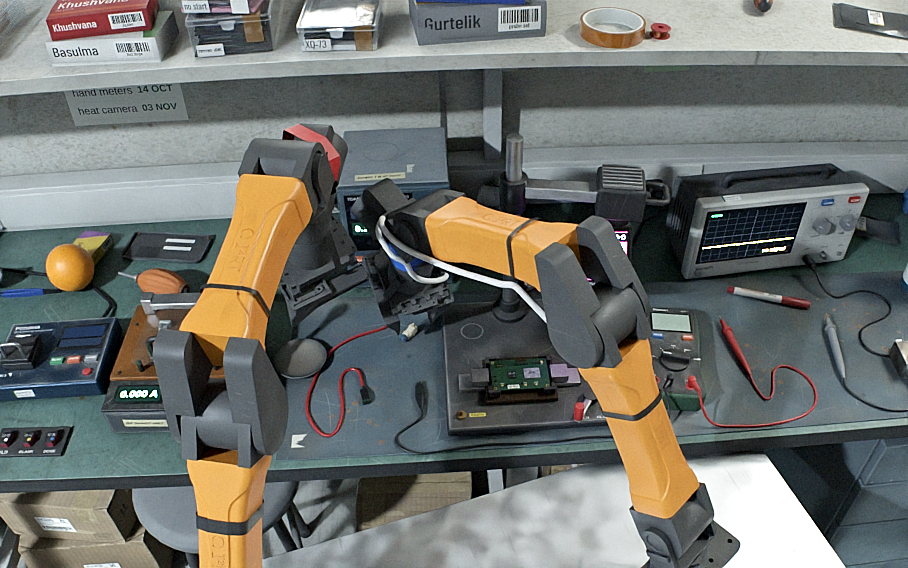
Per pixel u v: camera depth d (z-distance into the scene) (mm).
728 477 1076
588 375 817
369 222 988
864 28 1082
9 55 1005
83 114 1298
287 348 1175
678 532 852
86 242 1331
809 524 1022
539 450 1062
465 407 1090
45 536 1565
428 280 1016
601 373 799
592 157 1410
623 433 841
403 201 979
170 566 1725
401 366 1164
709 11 1113
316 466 1037
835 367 1173
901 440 1189
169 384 662
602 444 1070
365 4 1021
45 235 1379
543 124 1402
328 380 1142
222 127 1345
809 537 1008
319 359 1162
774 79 1375
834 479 1343
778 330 1228
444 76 1319
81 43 957
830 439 1102
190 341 655
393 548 992
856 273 1331
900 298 1287
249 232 714
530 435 1077
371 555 985
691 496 884
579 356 790
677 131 1435
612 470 1083
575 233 797
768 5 1096
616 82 1356
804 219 1260
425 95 1342
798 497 1490
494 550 993
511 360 1132
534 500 1047
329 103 1335
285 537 1434
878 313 1260
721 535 999
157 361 651
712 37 1049
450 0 990
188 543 1280
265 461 724
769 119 1432
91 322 1174
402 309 1068
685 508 873
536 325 1206
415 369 1160
